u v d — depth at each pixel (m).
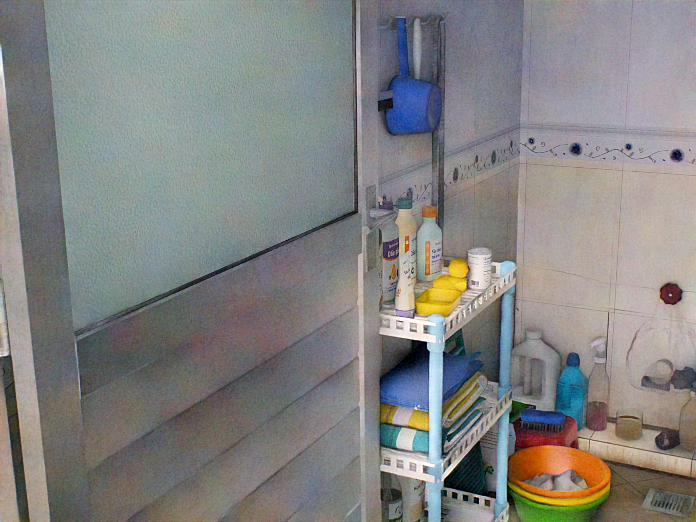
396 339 2.469
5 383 1.332
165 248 1.367
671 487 2.940
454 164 2.684
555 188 3.139
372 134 1.859
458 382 2.261
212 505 1.534
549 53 3.045
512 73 3.023
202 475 1.501
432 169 2.502
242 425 1.586
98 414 1.274
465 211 2.797
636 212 3.038
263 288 1.578
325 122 1.726
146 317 1.324
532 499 2.648
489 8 2.788
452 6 2.550
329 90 1.726
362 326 1.919
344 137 1.794
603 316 3.167
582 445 3.138
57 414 1.193
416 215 2.494
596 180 3.072
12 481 1.199
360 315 1.915
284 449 1.716
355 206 1.856
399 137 2.353
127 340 1.294
